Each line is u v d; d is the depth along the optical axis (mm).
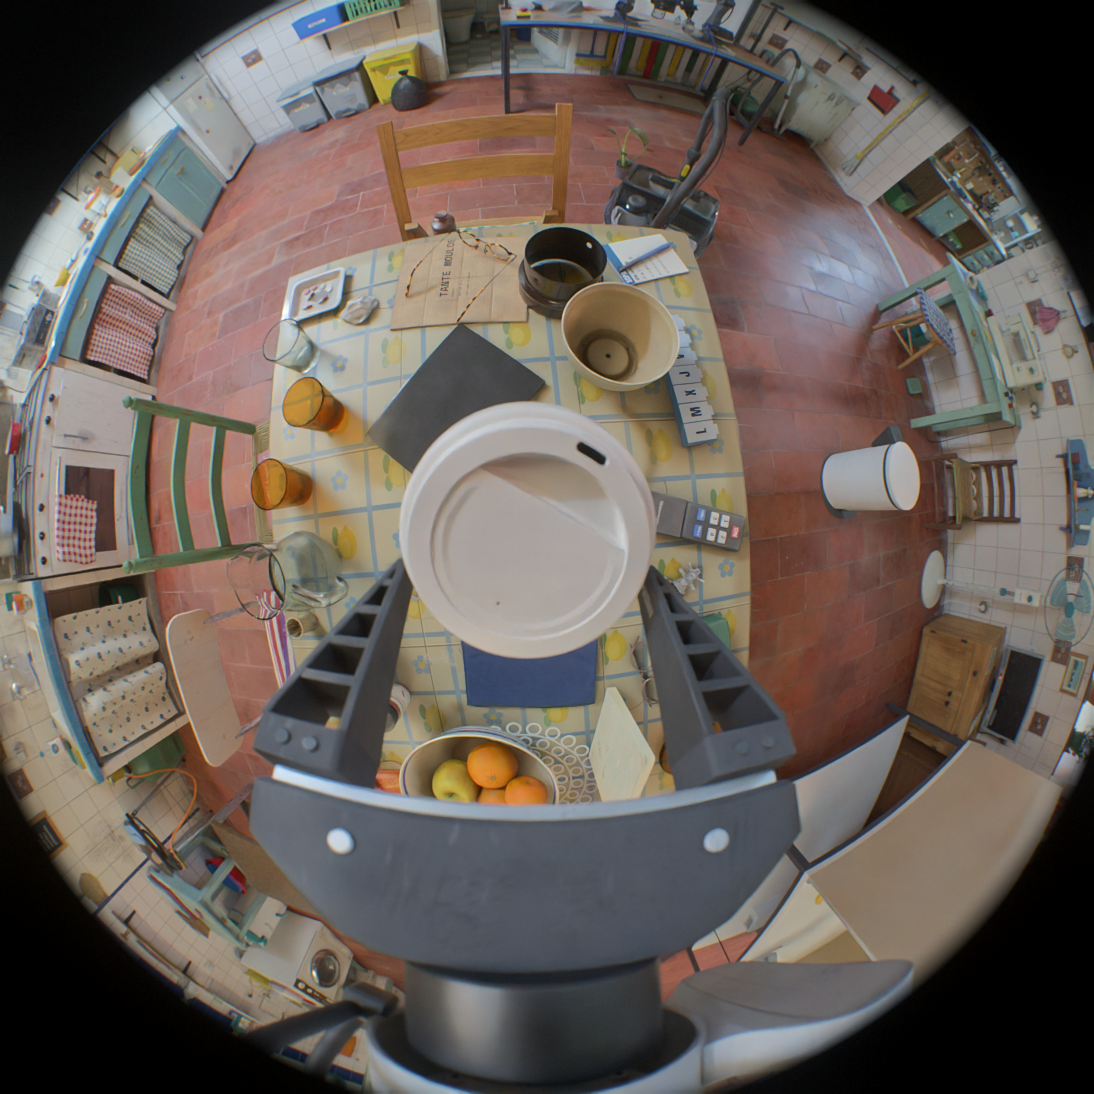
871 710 1444
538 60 1159
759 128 1236
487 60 1139
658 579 138
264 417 1239
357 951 1383
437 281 531
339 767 69
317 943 1104
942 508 1426
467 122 451
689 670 101
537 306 521
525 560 119
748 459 1337
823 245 1321
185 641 518
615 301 486
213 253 1153
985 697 813
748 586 579
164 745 1075
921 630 1434
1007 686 658
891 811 698
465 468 109
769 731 81
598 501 120
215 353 1203
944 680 1140
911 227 1362
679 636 113
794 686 1394
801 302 1325
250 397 1230
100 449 795
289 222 1184
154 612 1185
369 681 95
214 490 683
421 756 506
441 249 528
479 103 1186
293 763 68
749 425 1332
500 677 557
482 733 470
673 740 100
